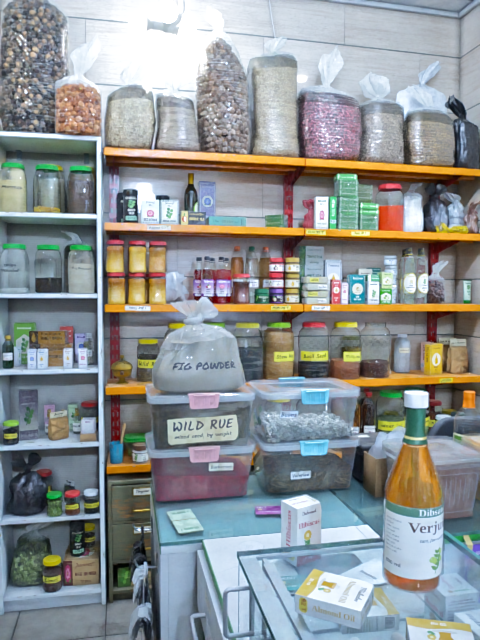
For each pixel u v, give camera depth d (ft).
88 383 9.381
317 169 9.382
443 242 10.228
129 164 9.208
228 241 9.778
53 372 8.340
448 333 10.793
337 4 9.957
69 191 8.289
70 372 8.393
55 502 8.449
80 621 8.228
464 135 9.656
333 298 9.285
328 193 10.117
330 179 10.111
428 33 10.360
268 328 10.019
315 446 5.300
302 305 9.098
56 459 9.338
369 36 10.117
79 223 8.973
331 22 9.952
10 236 8.990
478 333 10.072
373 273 10.040
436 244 10.458
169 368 5.112
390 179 10.202
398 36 10.236
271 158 8.853
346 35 10.024
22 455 9.218
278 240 9.968
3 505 8.512
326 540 4.341
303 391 5.246
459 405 10.656
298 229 9.012
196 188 9.608
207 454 5.075
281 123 8.906
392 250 10.446
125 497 8.676
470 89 10.221
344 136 9.038
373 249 10.364
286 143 8.892
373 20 10.117
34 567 8.684
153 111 8.561
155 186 9.460
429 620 2.251
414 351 10.658
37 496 8.523
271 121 8.885
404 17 10.241
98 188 8.320
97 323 9.357
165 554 4.306
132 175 9.369
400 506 2.600
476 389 10.138
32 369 8.336
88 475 9.465
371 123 9.302
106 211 9.312
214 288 9.161
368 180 10.267
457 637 2.137
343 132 9.047
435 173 9.490
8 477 8.918
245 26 9.630
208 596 3.745
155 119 8.612
